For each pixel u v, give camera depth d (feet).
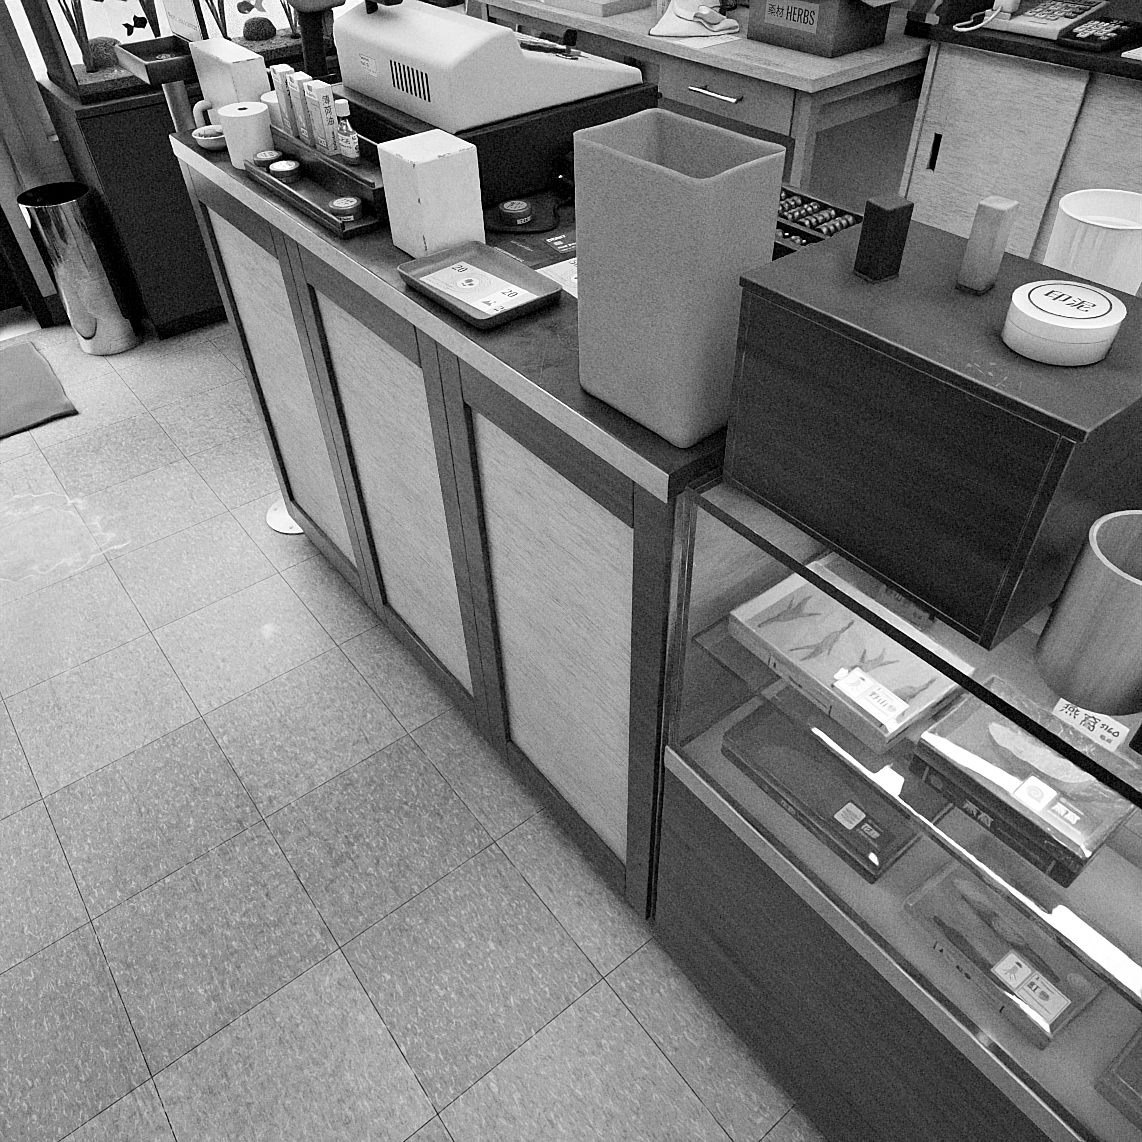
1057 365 1.898
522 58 4.062
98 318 9.479
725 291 2.544
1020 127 7.138
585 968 4.758
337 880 5.168
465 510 4.168
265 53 9.107
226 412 8.857
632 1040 4.492
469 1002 4.649
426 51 4.003
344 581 7.015
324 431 5.406
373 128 4.425
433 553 4.899
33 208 8.708
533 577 3.970
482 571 4.331
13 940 4.973
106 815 5.533
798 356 2.229
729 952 3.932
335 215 4.128
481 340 3.377
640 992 4.660
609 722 3.993
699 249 2.386
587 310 2.860
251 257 5.190
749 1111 4.250
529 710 4.759
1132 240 2.563
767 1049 4.060
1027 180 7.267
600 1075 4.380
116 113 8.496
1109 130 6.714
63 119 8.812
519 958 4.807
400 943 4.886
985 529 2.009
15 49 9.019
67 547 7.414
